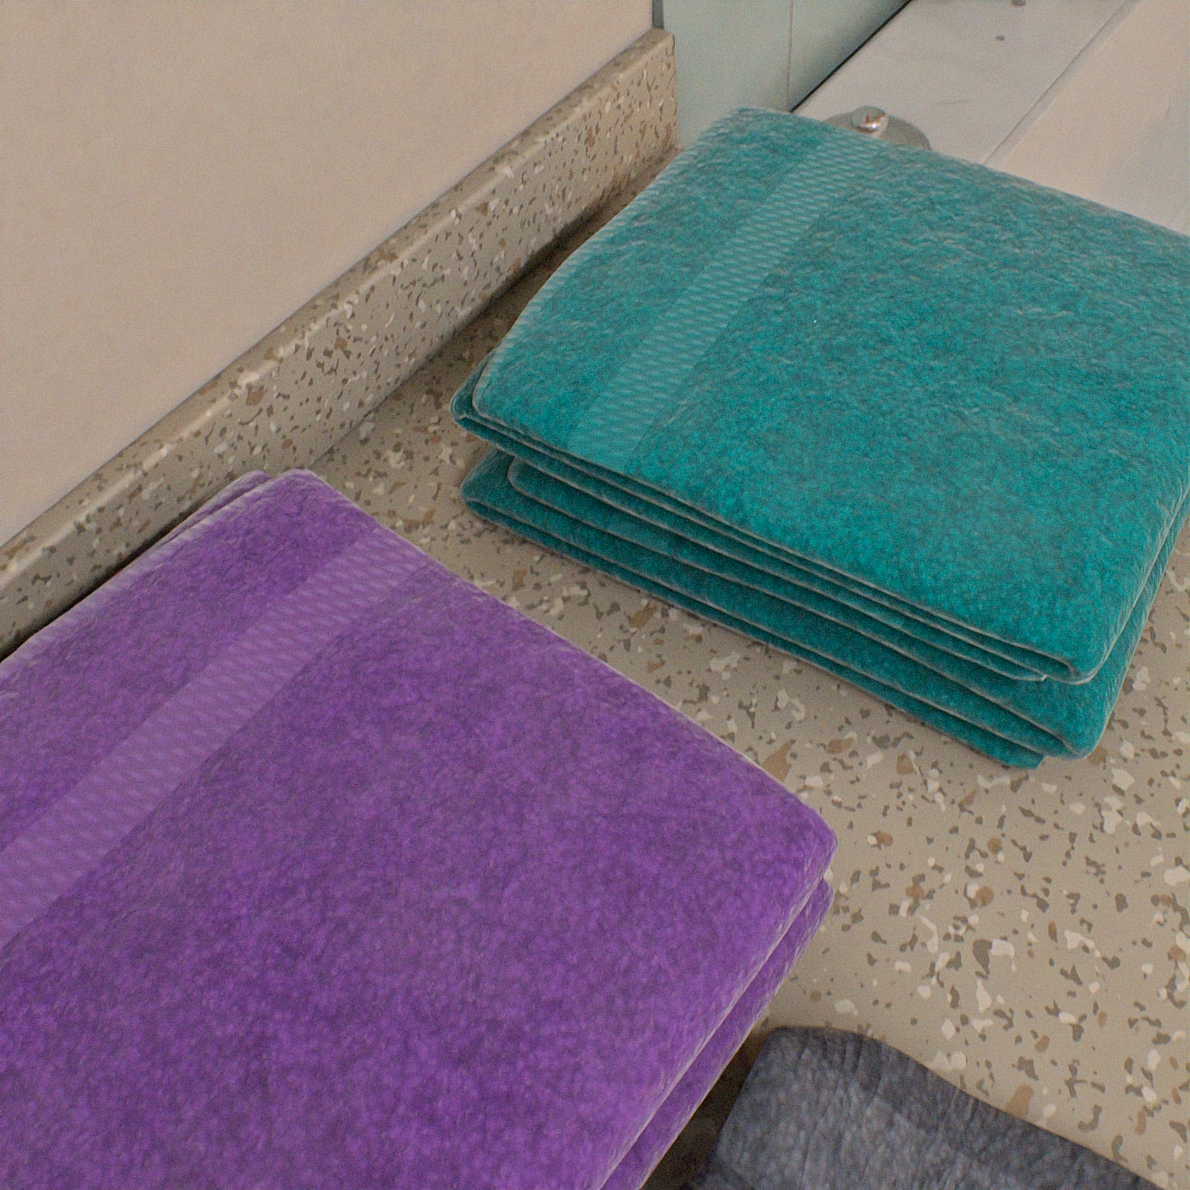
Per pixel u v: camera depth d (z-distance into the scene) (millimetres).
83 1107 287
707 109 667
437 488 500
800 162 500
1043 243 457
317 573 383
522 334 449
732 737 423
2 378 395
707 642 447
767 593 431
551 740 341
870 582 378
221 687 358
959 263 451
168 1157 279
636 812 326
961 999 365
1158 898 380
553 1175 274
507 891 312
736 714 428
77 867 326
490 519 480
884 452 398
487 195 529
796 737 421
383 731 344
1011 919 379
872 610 397
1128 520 377
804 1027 352
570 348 441
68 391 417
